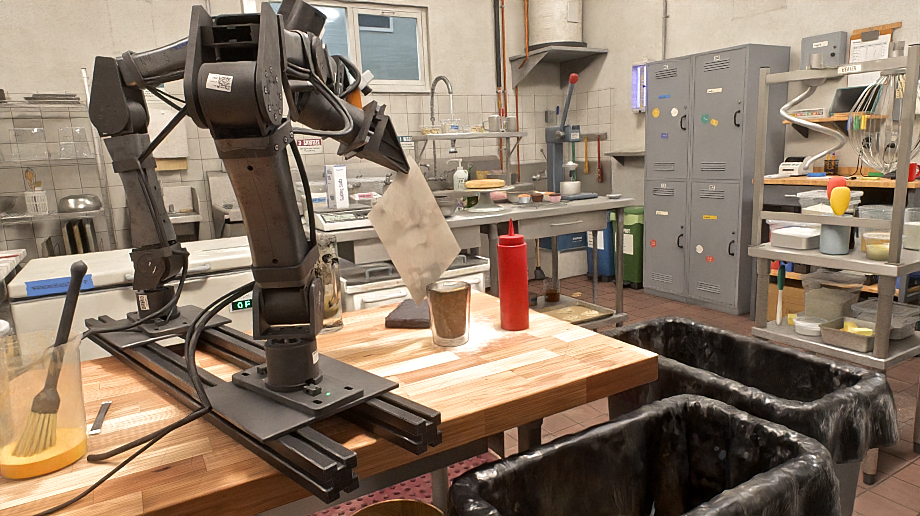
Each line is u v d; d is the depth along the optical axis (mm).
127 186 1005
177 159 4193
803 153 3940
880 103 3507
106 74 964
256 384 744
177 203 4270
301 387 718
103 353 2066
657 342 1435
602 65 5411
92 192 4016
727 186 3967
